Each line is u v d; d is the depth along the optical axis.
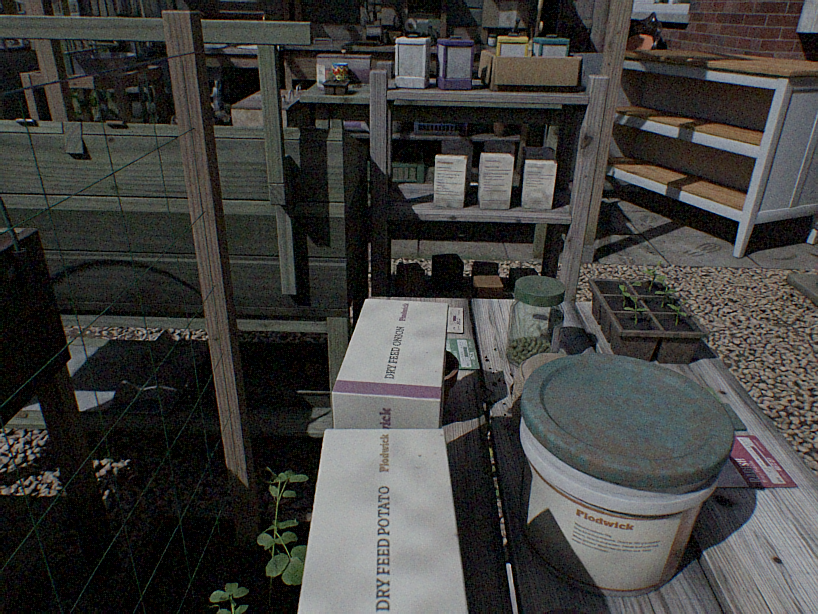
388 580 0.245
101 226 1.211
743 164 3.334
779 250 3.259
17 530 1.217
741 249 3.114
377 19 4.427
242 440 1.138
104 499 1.546
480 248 3.194
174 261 1.241
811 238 3.338
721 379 0.734
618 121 3.749
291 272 1.223
